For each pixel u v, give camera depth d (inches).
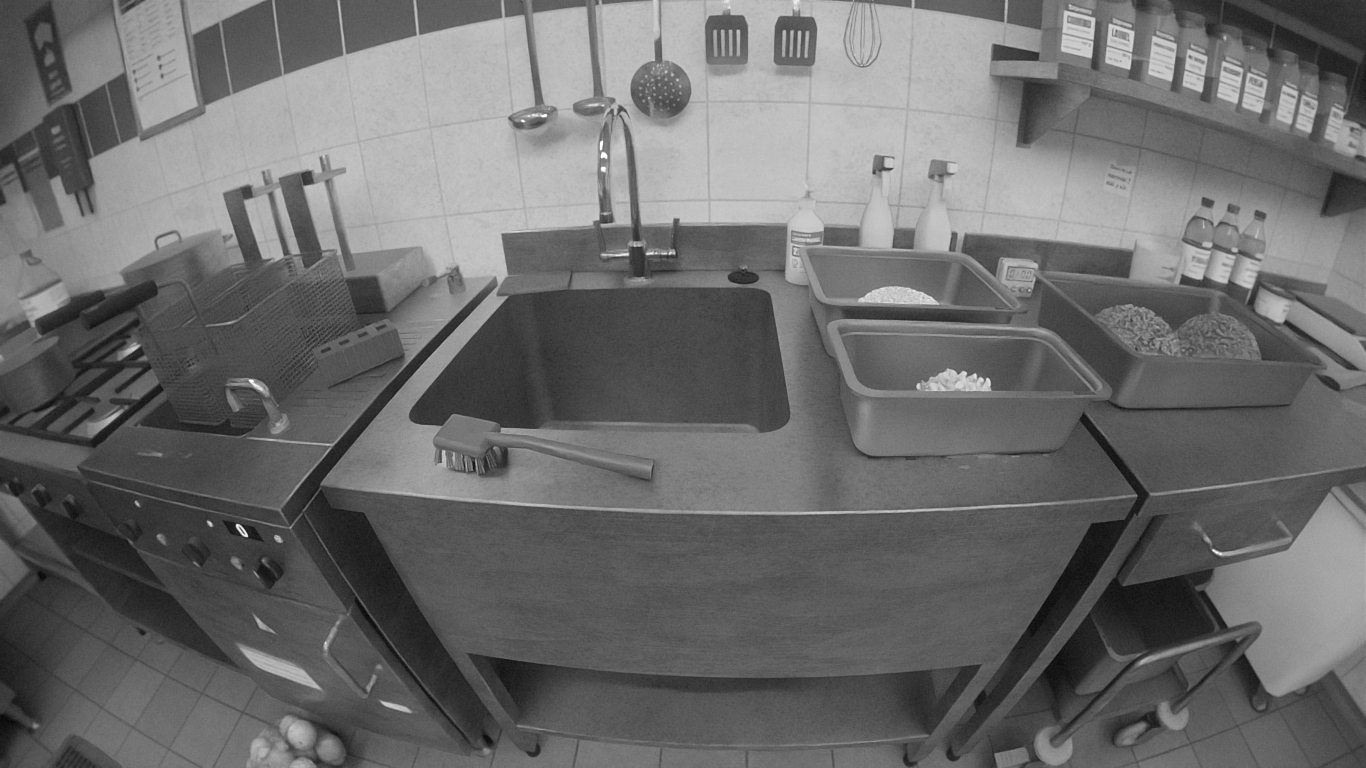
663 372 43.79
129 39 30.73
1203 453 20.80
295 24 32.79
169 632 38.08
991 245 39.98
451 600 25.16
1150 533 21.31
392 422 25.44
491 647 27.49
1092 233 39.74
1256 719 32.43
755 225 40.72
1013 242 39.64
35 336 36.61
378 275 36.70
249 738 36.58
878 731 35.41
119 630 42.77
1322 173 31.82
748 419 45.56
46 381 27.36
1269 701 31.67
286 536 20.51
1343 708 29.00
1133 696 32.07
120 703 34.78
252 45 33.32
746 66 35.58
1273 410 23.41
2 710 24.61
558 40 34.89
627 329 41.98
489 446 21.80
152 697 36.83
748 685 39.87
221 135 37.68
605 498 20.82
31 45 28.71
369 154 39.56
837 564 21.64
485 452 21.45
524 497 20.84
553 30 34.47
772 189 40.53
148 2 29.09
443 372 30.18
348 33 33.74
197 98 35.00
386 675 27.45
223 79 34.70
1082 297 32.52
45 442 25.30
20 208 39.91
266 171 33.48
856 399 21.48
